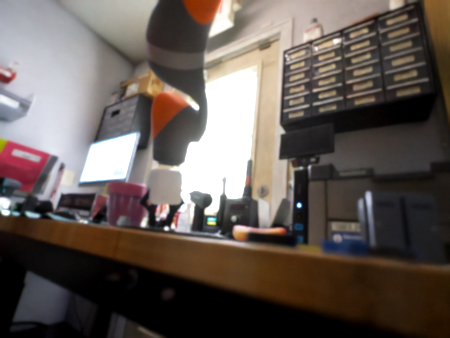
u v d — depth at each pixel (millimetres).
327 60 1010
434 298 142
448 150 762
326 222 456
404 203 310
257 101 1307
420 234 294
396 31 821
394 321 149
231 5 1455
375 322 154
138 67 2270
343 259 174
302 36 1252
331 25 1171
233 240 605
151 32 448
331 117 869
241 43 1499
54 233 454
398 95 753
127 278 304
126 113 1781
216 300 244
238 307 229
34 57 1605
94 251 359
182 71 487
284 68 1047
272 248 207
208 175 1354
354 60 875
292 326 198
